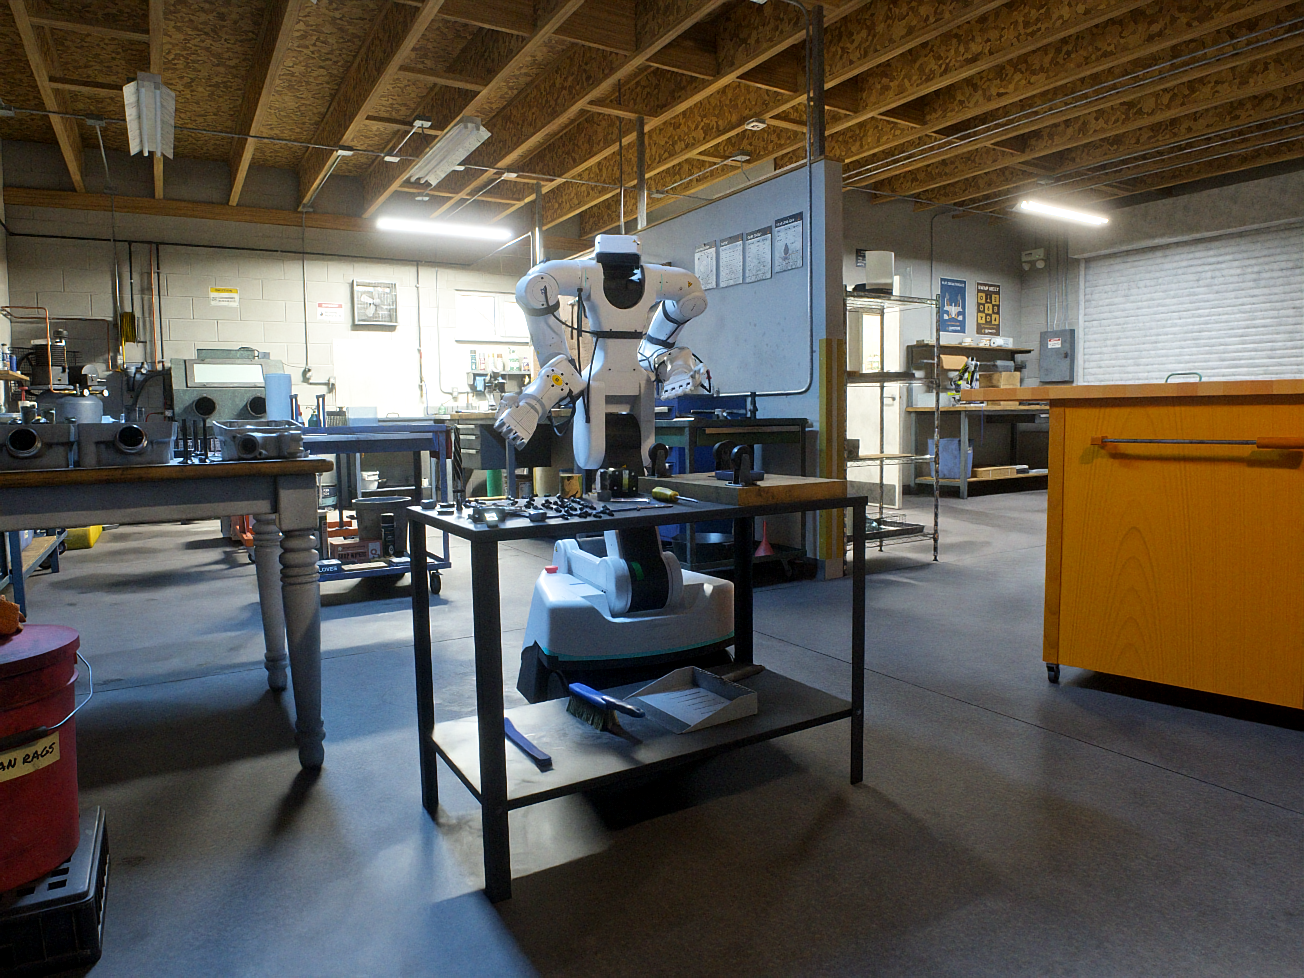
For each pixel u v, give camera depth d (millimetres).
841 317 4112
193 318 7424
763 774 1908
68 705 1320
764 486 1667
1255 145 6107
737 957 1251
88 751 2066
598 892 1436
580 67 5253
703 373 2024
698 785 1858
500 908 1390
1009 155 6644
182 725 2254
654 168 6769
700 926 1332
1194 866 1452
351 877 1488
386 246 8284
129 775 1924
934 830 1626
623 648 2090
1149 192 7950
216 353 7278
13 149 6616
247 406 7088
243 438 1804
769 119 5625
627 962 1244
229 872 1501
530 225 9067
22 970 1178
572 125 6699
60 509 1669
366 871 1509
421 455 8608
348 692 2533
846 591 3876
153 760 2014
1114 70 5261
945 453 8115
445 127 5690
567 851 1578
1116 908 1339
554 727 1749
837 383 4123
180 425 6847
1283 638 2029
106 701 2451
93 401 6605
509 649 2994
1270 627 2049
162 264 7261
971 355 8875
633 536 2211
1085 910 1338
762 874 1484
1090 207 8487
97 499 1703
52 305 6846
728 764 1968
